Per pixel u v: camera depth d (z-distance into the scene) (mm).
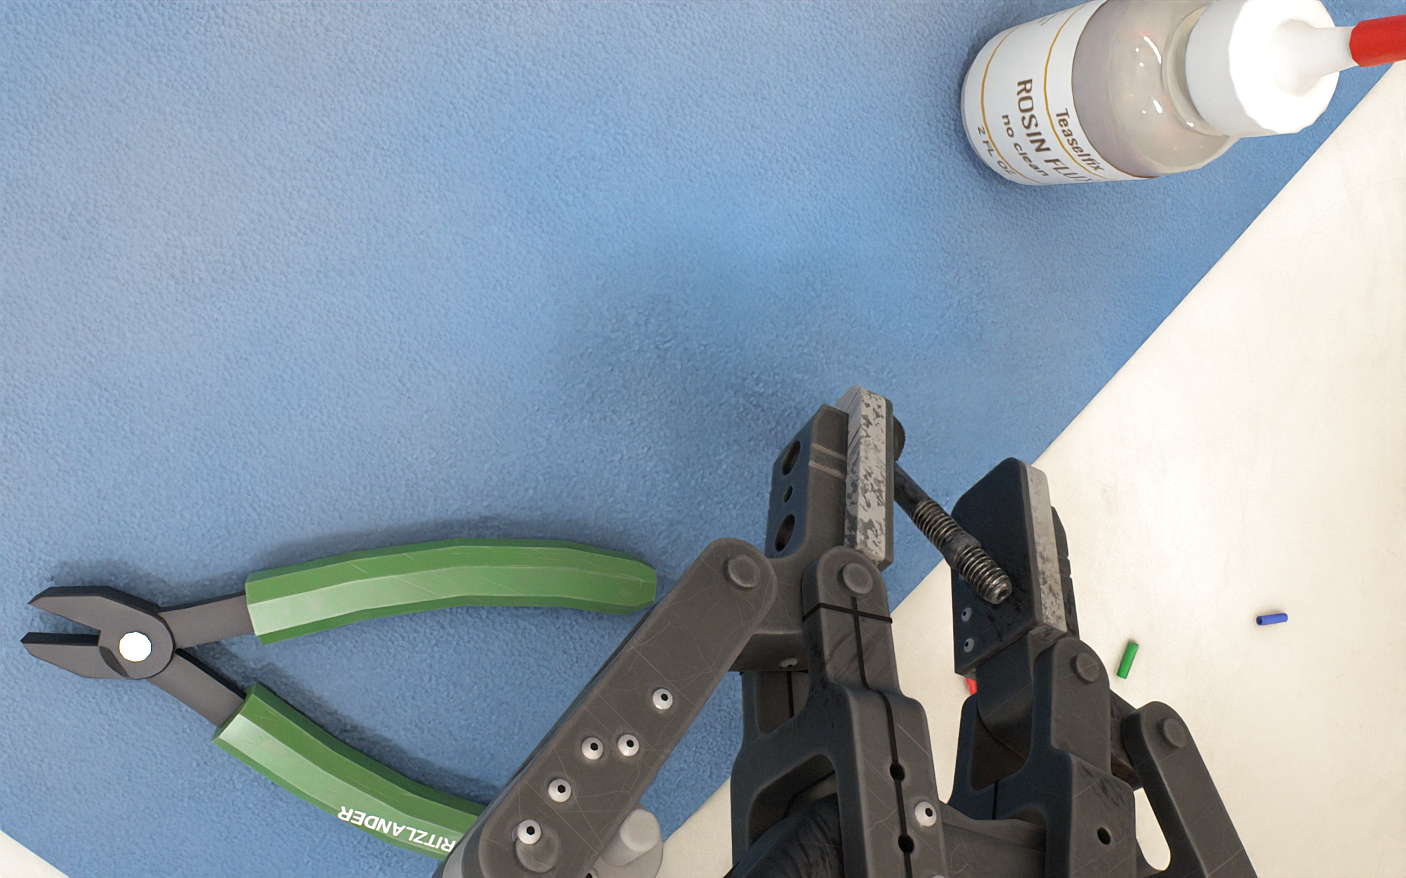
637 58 204
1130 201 243
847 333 228
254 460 198
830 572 144
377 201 195
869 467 163
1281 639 287
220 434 195
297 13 185
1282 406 271
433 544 205
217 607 193
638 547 223
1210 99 158
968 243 232
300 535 203
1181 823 147
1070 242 240
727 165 214
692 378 220
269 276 192
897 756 124
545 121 202
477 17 194
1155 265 248
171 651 191
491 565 203
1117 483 259
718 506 227
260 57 185
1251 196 253
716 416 223
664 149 209
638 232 211
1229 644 281
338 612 196
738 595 135
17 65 173
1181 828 147
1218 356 261
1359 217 267
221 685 196
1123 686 272
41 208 178
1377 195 268
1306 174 259
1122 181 241
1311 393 273
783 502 167
